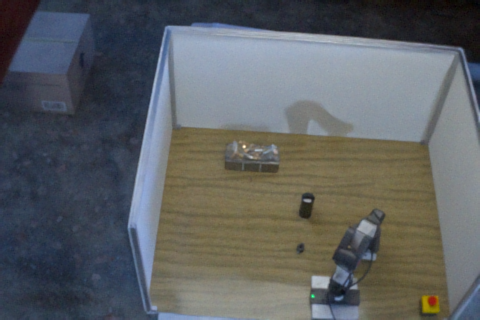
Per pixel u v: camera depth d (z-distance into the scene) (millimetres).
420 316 2540
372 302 2580
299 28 4760
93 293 3396
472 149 2453
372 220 2466
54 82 3955
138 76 4406
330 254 2719
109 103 4245
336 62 2752
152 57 4527
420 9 4979
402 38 4746
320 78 2832
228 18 4806
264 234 2772
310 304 2572
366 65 2754
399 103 2920
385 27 4813
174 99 2958
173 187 2910
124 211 3729
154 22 4764
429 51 2637
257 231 2781
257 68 2808
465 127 2552
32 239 3588
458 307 2398
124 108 4215
